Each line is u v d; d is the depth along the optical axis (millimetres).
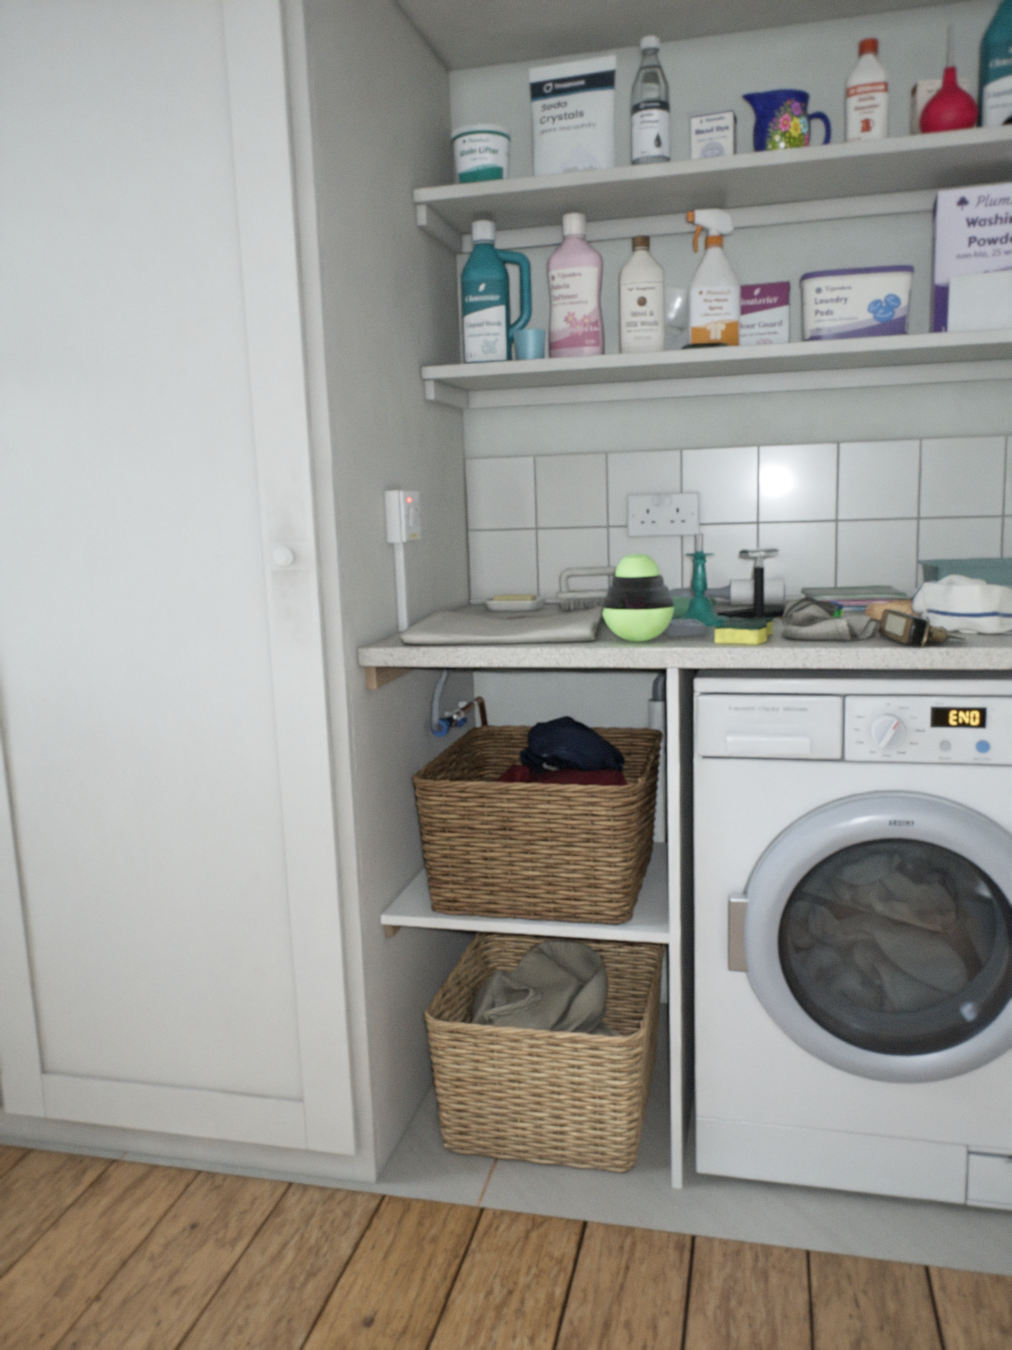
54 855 1779
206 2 1468
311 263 1509
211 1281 1549
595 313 1945
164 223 1538
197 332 1556
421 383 1953
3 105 1565
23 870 1799
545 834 1670
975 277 1805
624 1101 1727
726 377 2065
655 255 2077
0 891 1809
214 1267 1577
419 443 1945
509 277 2014
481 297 1981
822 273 1823
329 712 1620
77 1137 1888
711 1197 1695
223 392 1563
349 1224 1661
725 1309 1462
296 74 1467
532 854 1685
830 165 1767
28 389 1637
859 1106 1644
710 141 1871
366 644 1695
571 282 1938
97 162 1546
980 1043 1538
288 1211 1696
